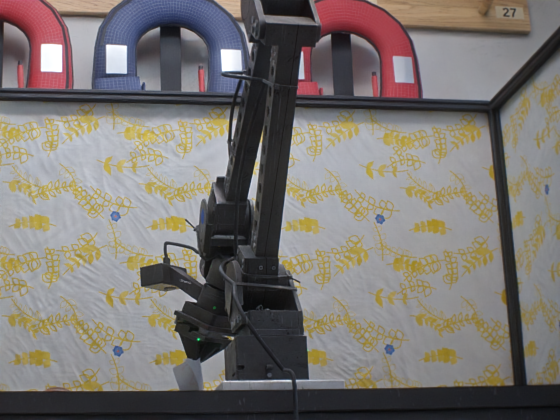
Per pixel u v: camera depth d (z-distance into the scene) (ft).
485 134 8.837
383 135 8.729
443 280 8.496
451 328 8.411
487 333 8.435
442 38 10.123
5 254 8.151
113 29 9.336
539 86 8.172
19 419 5.470
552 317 7.944
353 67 9.937
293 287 6.054
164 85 9.461
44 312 8.081
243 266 6.049
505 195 8.661
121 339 8.099
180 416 5.566
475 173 8.744
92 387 7.990
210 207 6.827
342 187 8.583
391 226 8.553
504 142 8.744
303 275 8.376
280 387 5.668
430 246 8.551
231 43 9.439
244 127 6.392
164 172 8.445
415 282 8.466
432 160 8.727
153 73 9.685
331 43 9.731
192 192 8.432
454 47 10.116
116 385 8.014
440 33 10.133
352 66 9.938
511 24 10.173
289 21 5.733
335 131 8.689
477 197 8.696
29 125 8.411
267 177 5.928
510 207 8.633
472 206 8.673
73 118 8.465
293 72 5.771
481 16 10.153
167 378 8.069
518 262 8.487
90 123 8.471
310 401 5.627
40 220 8.243
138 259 8.258
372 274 8.441
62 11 9.654
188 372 6.926
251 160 6.537
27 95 8.398
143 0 9.422
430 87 9.985
